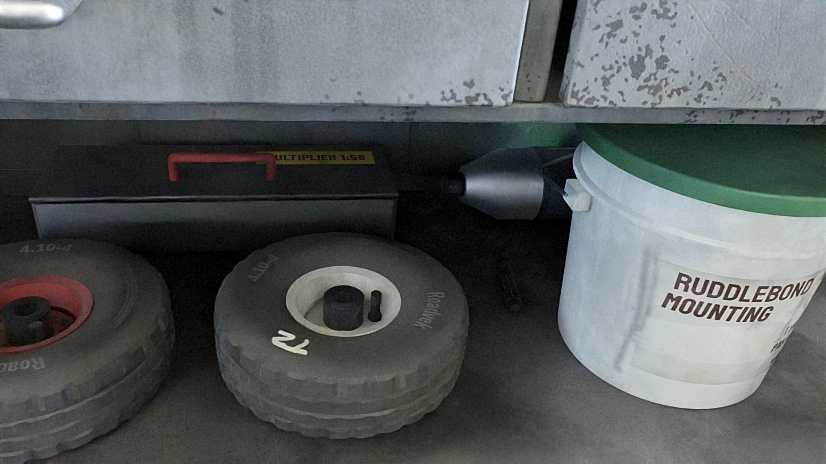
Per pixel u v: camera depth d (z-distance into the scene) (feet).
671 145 2.145
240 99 1.133
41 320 2.186
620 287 2.289
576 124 2.323
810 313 2.964
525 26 1.213
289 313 2.308
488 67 1.175
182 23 1.057
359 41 1.116
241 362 2.120
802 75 1.286
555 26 1.220
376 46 1.125
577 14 1.190
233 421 2.216
